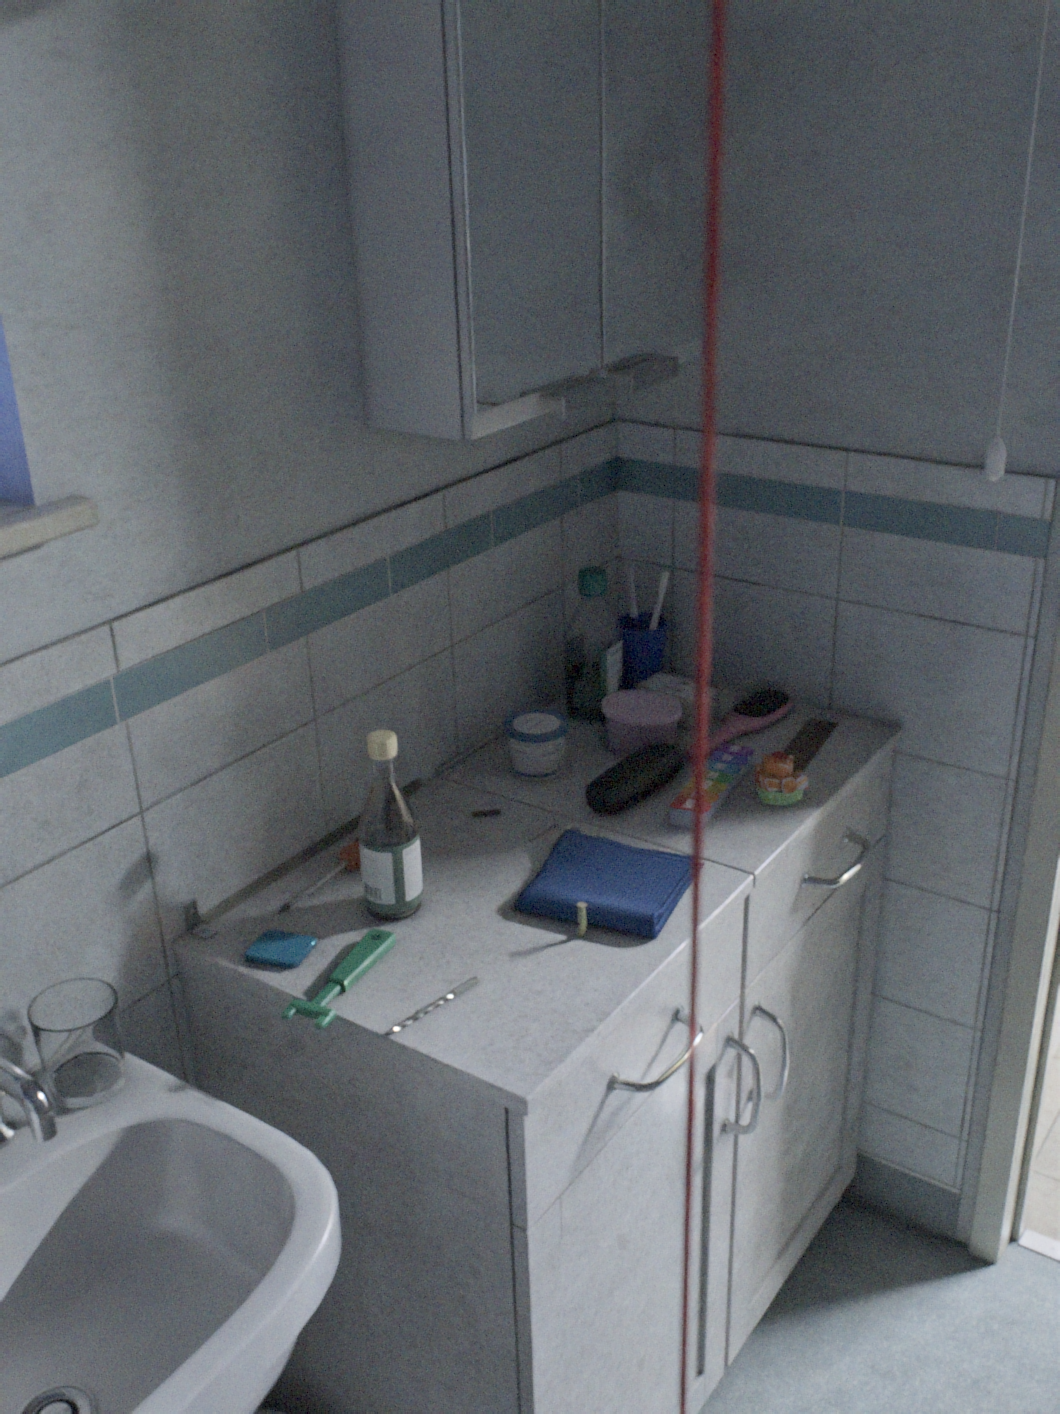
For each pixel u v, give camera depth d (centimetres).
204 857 147.2
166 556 134.8
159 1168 129.5
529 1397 139.9
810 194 169.8
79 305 120.5
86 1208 127.1
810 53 163.7
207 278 131.4
